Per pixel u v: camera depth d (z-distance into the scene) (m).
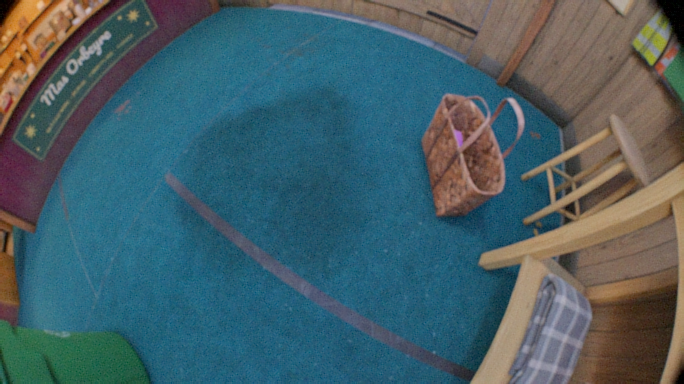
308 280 0.807
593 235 0.287
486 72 1.253
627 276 0.306
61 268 0.760
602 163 0.508
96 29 0.743
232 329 0.735
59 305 0.659
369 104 1.103
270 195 0.927
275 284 0.801
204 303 0.767
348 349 0.715
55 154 0.961
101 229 0.871
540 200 0.907
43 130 0.721
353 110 1.087
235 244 0.854
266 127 1.057
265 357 0.701
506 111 1.127
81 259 0.798
